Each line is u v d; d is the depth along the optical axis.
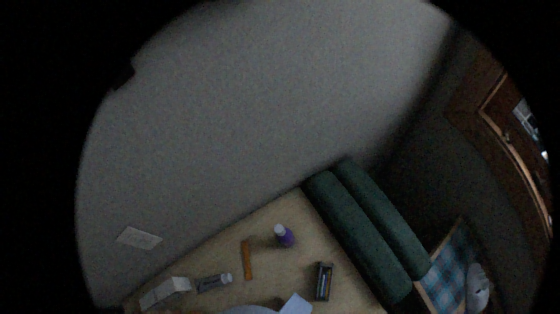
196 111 0.146
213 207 0.333
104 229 0.123
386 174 0.907
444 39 0.158
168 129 0.135
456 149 0.425
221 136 0.207
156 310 0.304
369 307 0.363
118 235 0.161
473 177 0.405
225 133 0.207
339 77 0.221
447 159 0.487
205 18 0.051
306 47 0.146
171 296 0.299
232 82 0.144
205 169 0.236
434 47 0.189
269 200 0.469
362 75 0.235
